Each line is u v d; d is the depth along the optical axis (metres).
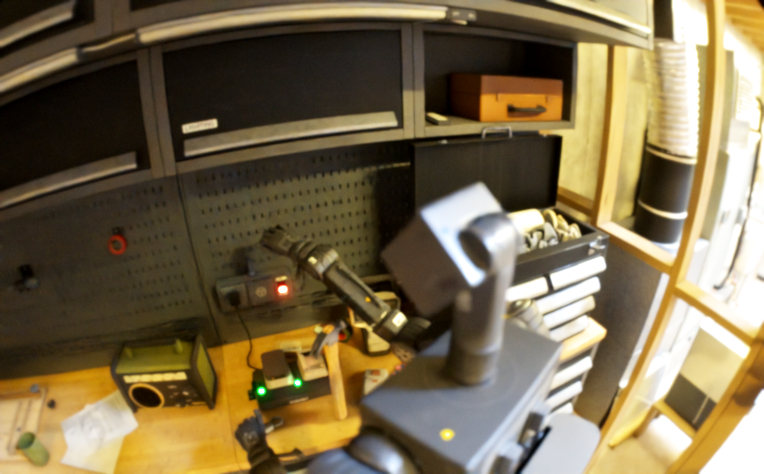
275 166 1.152
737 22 1.809
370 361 1.263
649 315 1.474
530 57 1.352
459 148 1.148
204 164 0.888
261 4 0.518
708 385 1.321
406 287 0.430
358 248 1.377
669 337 1.768
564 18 0.718
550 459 0.441
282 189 1.190
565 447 0.454
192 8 0.479
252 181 1.143
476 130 1.132
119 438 0.893
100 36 0.433
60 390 1.020
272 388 1.106
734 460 1.325
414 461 0.411
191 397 1.012
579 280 1.157
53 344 1.120
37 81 0.630
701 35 1.792
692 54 1.049
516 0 0.665
